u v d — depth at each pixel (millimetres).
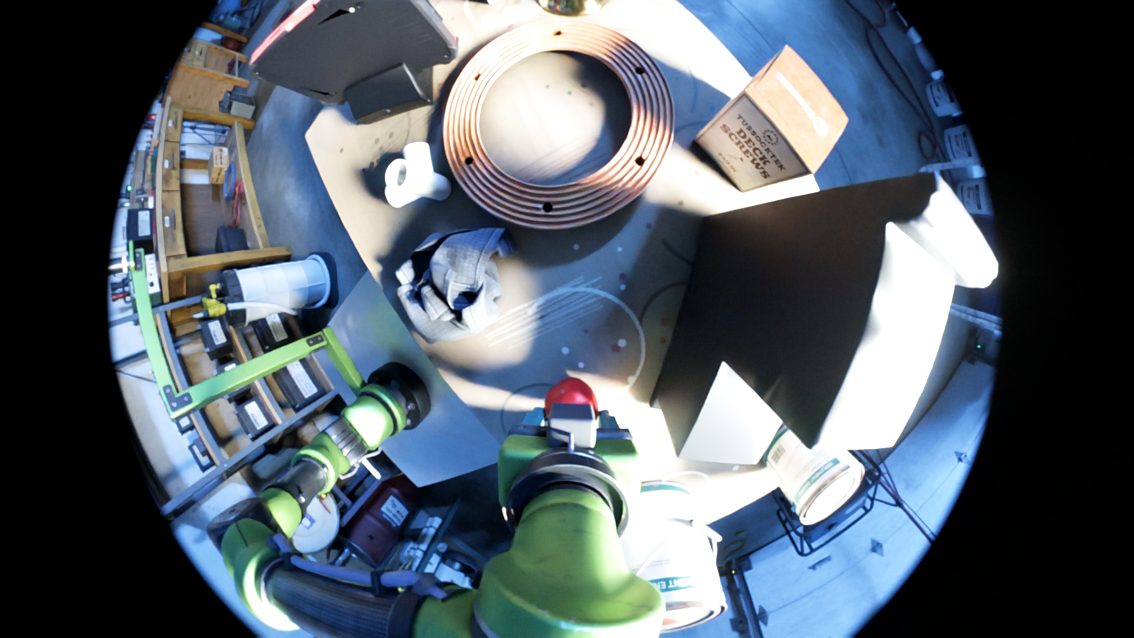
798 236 102
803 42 587
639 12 198
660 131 217
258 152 1143
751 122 144
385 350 546
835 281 75
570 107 241
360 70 189
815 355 81
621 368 295
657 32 203
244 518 78
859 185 60
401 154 277
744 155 182
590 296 283
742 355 139
